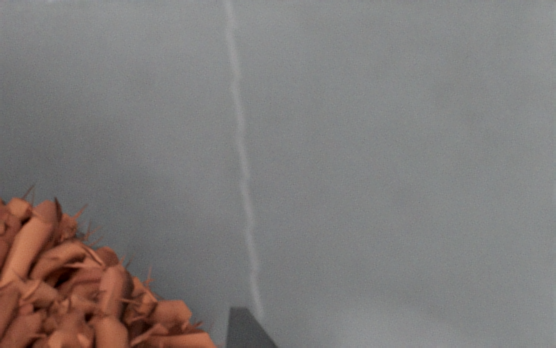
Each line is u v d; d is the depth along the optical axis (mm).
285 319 145
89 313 115
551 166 134
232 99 137
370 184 138
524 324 140
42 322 112
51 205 123
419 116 135
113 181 143
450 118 134
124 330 113
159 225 144
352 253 141
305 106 136
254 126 138
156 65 138
